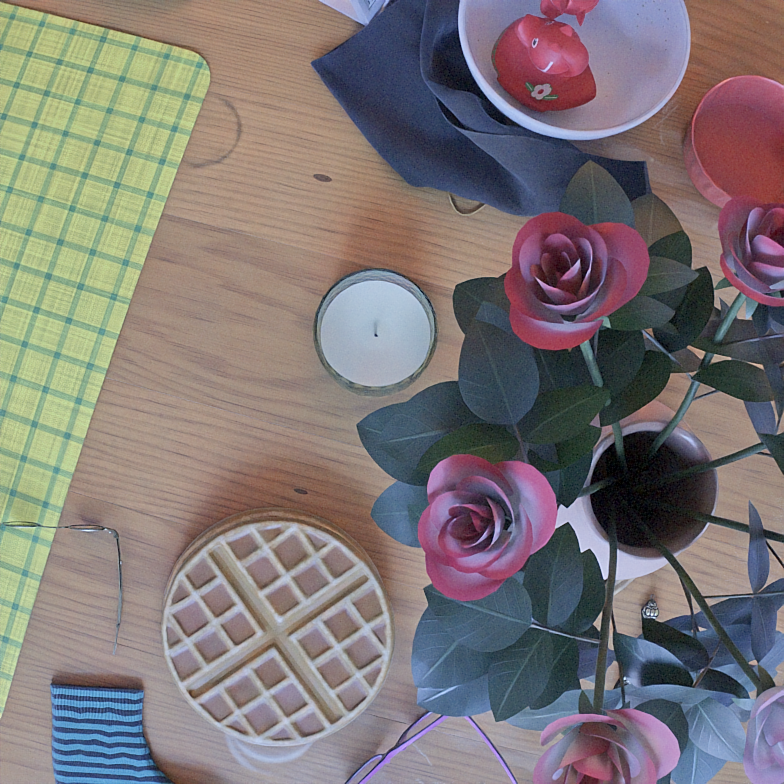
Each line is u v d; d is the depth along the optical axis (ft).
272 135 2.765
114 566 2.698
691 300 1.727
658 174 2.767
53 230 2.738
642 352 1.679
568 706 1.603
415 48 2.738
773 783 1.476
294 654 2.574
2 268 2.732
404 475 1.758
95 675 2.681
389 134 2.727
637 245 1.353
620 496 2.160
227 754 2.672
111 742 2.643
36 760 2.665
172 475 2.712
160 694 2.679
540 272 1.376
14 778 2.662
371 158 2.763
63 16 2.782
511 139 2.618
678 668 1.582
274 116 2.768
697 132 2.765
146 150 2.752
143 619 2.690
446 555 1.400
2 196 2.743
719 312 1.801
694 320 1.706
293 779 2.669
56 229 2.739
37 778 2.662
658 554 1.937
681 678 1.595
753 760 1.468
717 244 2.758
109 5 2.784
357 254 2.748
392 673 2.687
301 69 2.776
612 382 1.683
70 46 2.768
